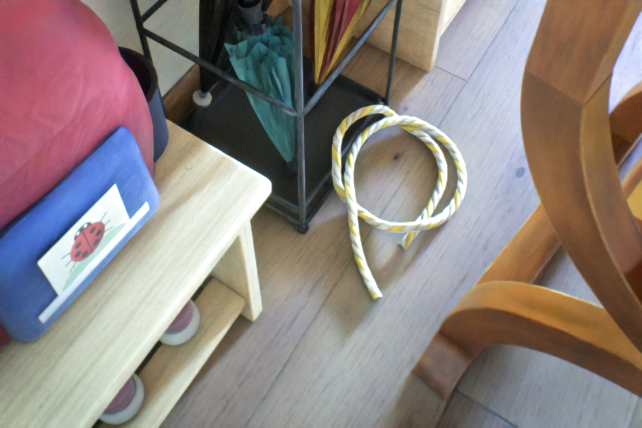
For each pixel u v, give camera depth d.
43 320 0.557
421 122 1.068
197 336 0.822
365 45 1.190
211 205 0.679
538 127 0.520
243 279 0.808
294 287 0.928
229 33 0.857
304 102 1.097
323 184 1.009
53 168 0.519
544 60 0.478
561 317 0.670
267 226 0.983
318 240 0.969
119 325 0.608
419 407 0.832
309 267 0.944
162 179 0.698
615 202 0.547
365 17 1.152
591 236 0.548
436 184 1.020
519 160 1.042
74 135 0.523
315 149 1.042
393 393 0.843
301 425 0.823
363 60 1.169
